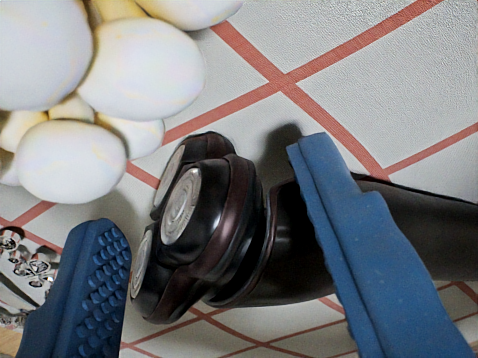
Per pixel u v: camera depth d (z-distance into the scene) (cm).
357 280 7.8
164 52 6.2
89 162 7.4
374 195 9.5
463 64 14.6
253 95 14.8
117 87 6.2
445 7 12.9
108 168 7.6
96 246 12.4
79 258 11.9
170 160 16.7
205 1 6.6
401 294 7.3
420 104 15.8
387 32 13.4
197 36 13.0
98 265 12.0
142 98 6.3
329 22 13.0
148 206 18.5
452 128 16.8
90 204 18.1
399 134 16.8
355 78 14.7
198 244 11.0
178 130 15.7
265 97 14.9
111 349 10.8
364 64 14.3
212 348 30.4
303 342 31.1
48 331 9.8
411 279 7.4
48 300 10.8
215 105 15.0
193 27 7.1
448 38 13.7
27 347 9.7
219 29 12.9
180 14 6.8
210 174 11.3
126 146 8.9
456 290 27.5
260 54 13.7
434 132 16.9
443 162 18.2
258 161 17.2
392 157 17.7
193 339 29.0
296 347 31.7
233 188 11.0
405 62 14.3
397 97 15.4
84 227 13.0
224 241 10.8
